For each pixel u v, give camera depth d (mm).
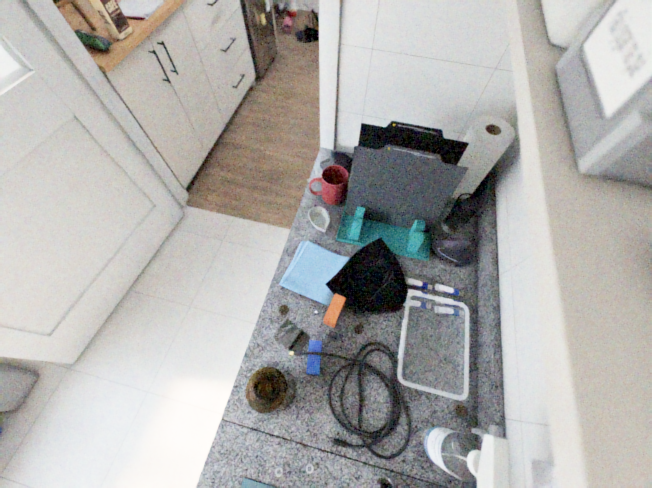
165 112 1582
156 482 1238
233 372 1451
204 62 1806
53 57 985
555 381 203
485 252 769
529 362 535
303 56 2820
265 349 683
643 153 244
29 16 931
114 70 1244
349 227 846
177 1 1469
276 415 619
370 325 716
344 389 646
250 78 2425
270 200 1973
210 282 1678
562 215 255
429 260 806
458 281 778
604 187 272
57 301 1281
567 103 319
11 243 1050
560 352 204
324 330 707
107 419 1344
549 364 212
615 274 229
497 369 609
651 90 220
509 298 647
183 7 1541
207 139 2020
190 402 1384
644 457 172
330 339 678
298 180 2064
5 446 1287
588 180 276
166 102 1573
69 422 1335
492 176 870
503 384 597
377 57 755
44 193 1099
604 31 286
